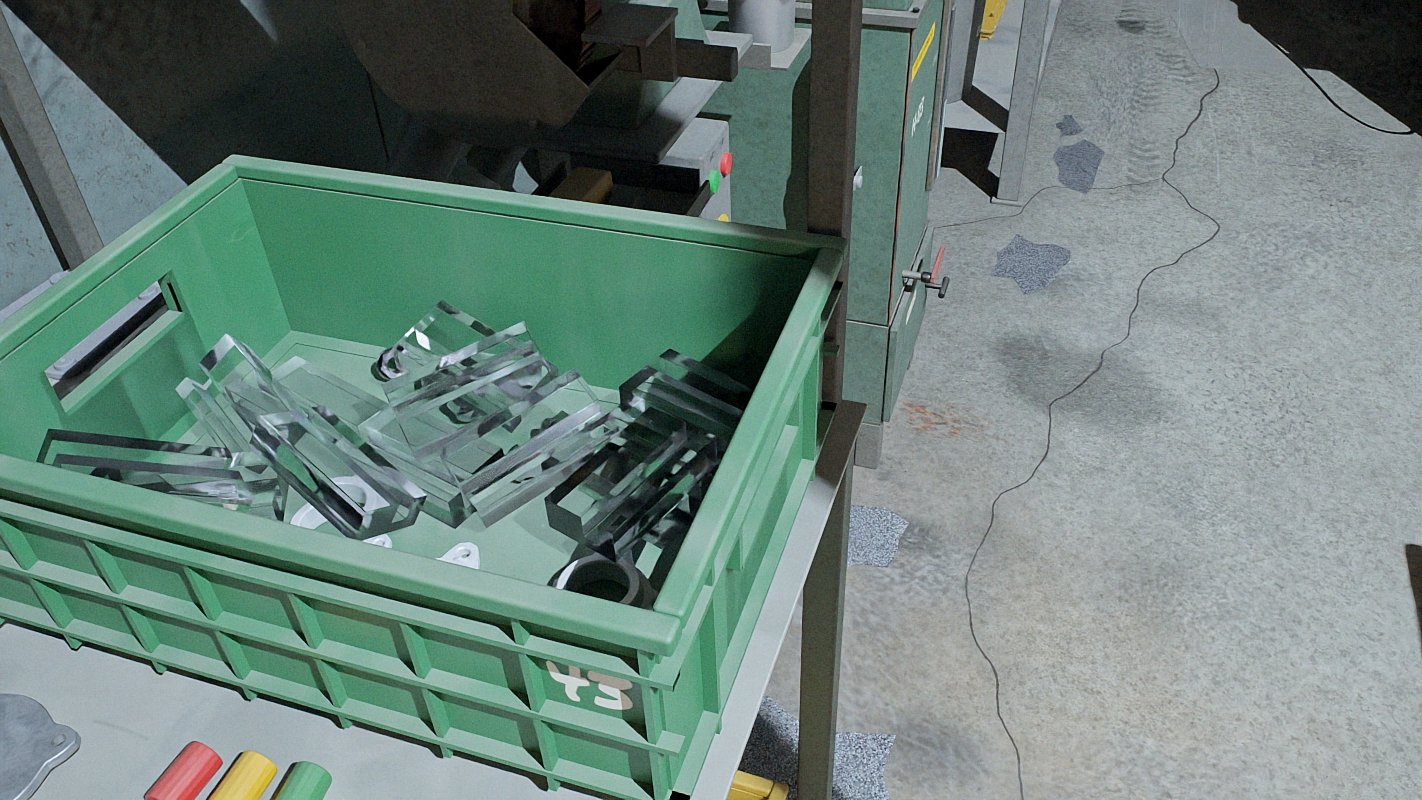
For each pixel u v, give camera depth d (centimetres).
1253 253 238.7
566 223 72.0
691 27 115.2
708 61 93.3
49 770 56.6
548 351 79.6
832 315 73.0
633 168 104.4
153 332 74.0
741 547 55.1
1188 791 142.4
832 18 60.7
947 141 283.9
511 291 77.2
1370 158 269.3
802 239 67.4
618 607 45.8
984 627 164.0
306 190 77.5
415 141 100.1
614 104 107.2
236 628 56.1
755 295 70.7
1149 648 159.9
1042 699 154.0
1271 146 275.8
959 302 228.5
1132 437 194.9
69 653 65.2
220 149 116.0
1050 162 273.3
